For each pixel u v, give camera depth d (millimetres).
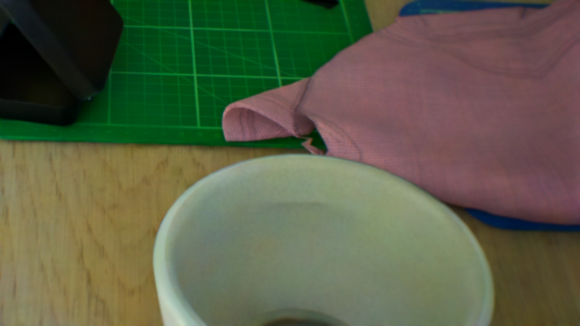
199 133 647
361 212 514
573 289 568
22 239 580
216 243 509
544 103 667
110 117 655
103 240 582
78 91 627
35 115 642
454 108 658
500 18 747
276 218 521
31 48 702
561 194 590
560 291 566
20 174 619
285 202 518
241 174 504
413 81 661
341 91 651
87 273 563
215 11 748
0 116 647
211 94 677
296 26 738
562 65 683
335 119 626
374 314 515
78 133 643
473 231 598
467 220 605
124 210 600
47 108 637
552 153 616
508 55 707
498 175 599
